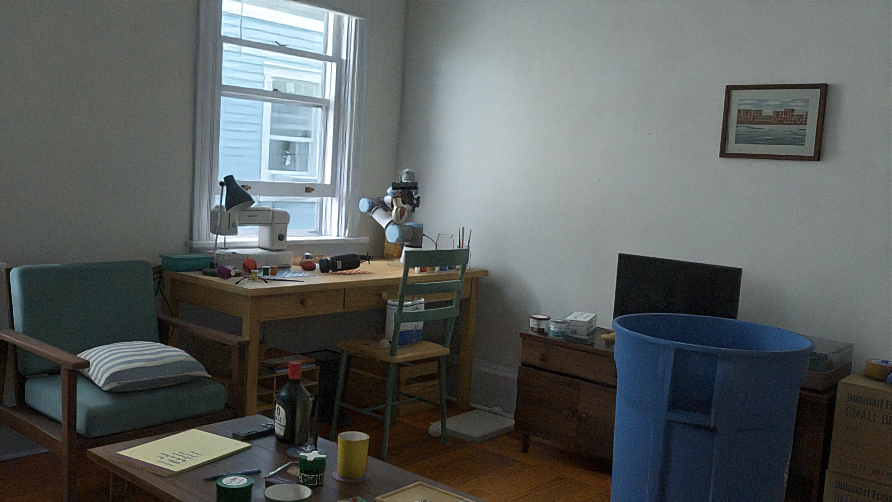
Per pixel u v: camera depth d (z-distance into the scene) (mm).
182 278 3548
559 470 3593
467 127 4467
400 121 4786
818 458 2936
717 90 3566
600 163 3948
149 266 3398
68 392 2641
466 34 4449
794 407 2568
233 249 3901
